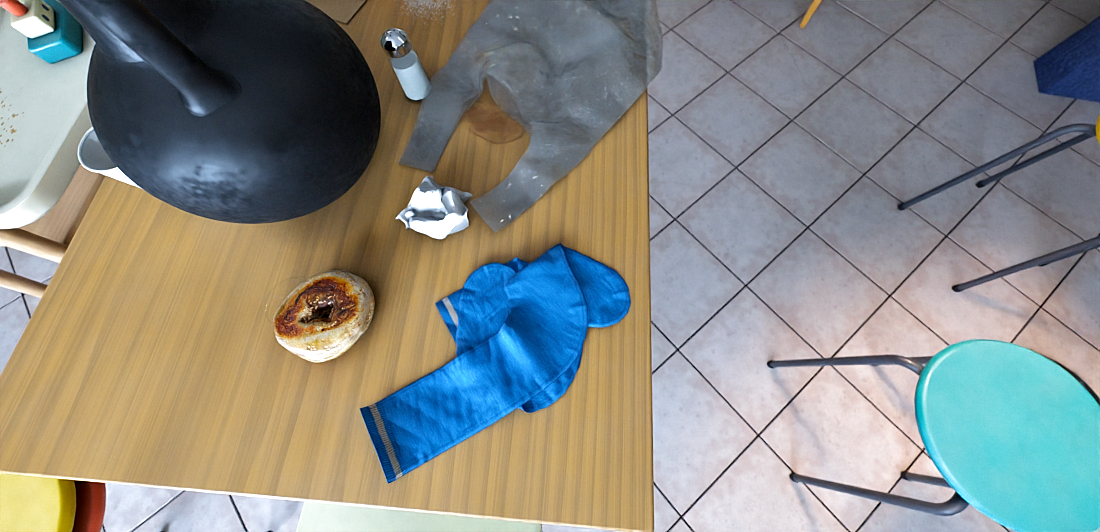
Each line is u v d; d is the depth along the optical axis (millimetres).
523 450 359
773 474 992
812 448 1009
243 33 282
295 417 376
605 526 337
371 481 355
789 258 1185
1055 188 1233
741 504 972
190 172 287
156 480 361
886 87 1389
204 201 305
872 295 1138
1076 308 1105
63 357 404
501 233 435
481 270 413
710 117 1372
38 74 521
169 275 432
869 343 1092
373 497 350
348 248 435
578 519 339
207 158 283
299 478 358
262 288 422
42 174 447
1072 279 1133
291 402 381
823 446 1009
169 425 378
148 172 289
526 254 425
